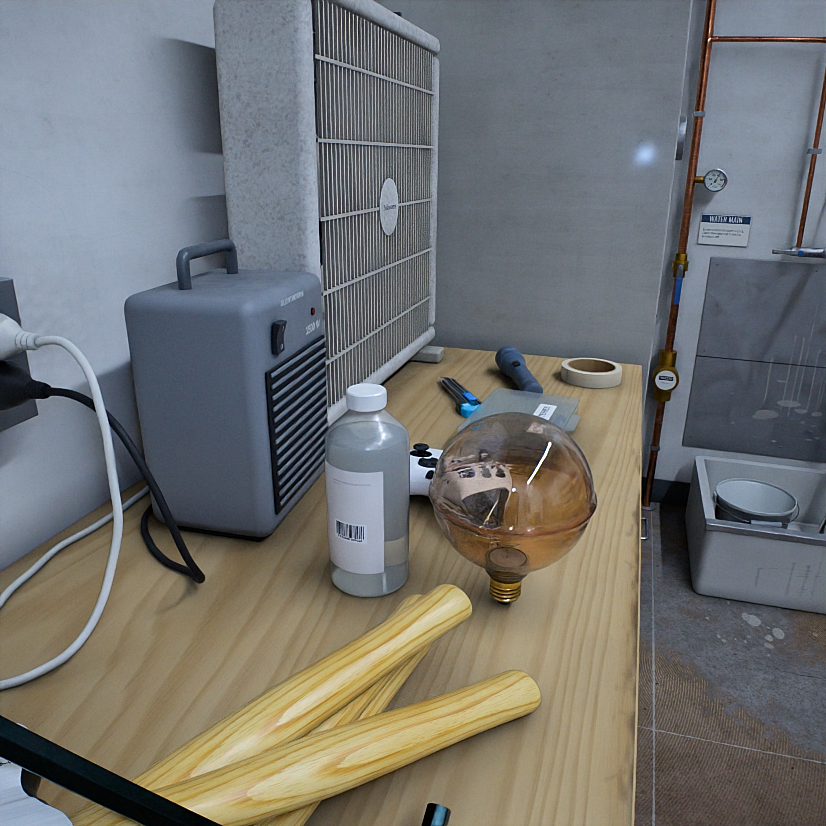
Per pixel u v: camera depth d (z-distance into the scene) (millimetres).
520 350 1320
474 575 599
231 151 734
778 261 2207
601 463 821
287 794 307
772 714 1598
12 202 568
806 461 2400
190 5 755
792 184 2120
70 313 648
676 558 2252
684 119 1411
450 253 1296
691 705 1632
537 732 432
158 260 763
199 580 545
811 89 2014
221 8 683
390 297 1024
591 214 1195
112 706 447
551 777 399
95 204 661
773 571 1960
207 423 601
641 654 1809
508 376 1138
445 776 400
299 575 597
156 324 579
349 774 331
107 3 637
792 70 2012
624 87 1109
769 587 1981
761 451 2435
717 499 2113
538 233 1234
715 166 2172
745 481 2200
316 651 504
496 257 1272
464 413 963
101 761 404
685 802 1374
